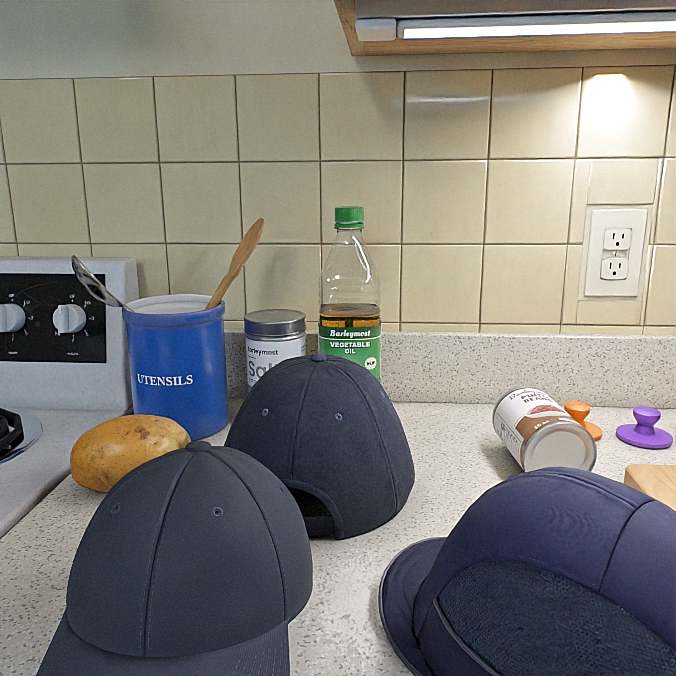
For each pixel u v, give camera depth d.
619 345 0.826
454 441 0.745
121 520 0.381
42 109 0.832
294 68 0.794
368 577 0.495
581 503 0.362
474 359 0.848
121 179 0.846
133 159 0.838
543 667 0.330
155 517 0.381
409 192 0.818
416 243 0.834
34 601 0.471
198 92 0.809
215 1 0.782
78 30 0.805
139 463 0.603
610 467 0.677
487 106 0.783
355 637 0.432
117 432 0.609
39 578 0.498
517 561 0.358
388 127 0.799
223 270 0.866
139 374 0.734
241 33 0.789
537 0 0.507
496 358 0.845
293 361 0.616
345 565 0.511
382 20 0.521
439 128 0.794
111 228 0.865
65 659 0.368
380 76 0.785
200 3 0.784
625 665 0.309
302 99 0.800
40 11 0.803
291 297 0.867
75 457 0.607
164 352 0.715
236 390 0.890
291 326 0.755
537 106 0.778
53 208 0.865
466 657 0.366
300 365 0.604
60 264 0.824
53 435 0.759
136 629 0.355
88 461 0.600
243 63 0.798
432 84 0.782
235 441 0.578
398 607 0.440
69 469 0.685
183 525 0.376
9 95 0.831
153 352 0.716
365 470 0.549
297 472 0.535
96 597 0.368
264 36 0.787
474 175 0.805
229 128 0.817
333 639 0.429
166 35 0.797
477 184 0.808
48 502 0.613
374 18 0.523
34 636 0.435
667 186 0.788
